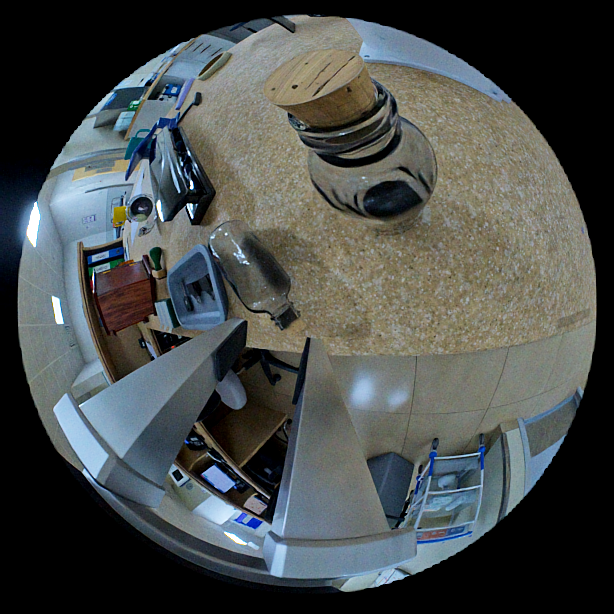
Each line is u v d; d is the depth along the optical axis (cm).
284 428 152.1
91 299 63.1
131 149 18.5
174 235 23.1
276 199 12.7
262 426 147.5
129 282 27.5
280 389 150.8
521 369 46.6
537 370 37.2
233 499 123.2
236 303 18.7
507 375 53.5
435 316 9.6
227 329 7.9
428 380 83.2
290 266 13.9
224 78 9.0
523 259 5.1
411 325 10.6
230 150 13.2
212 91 10.9
